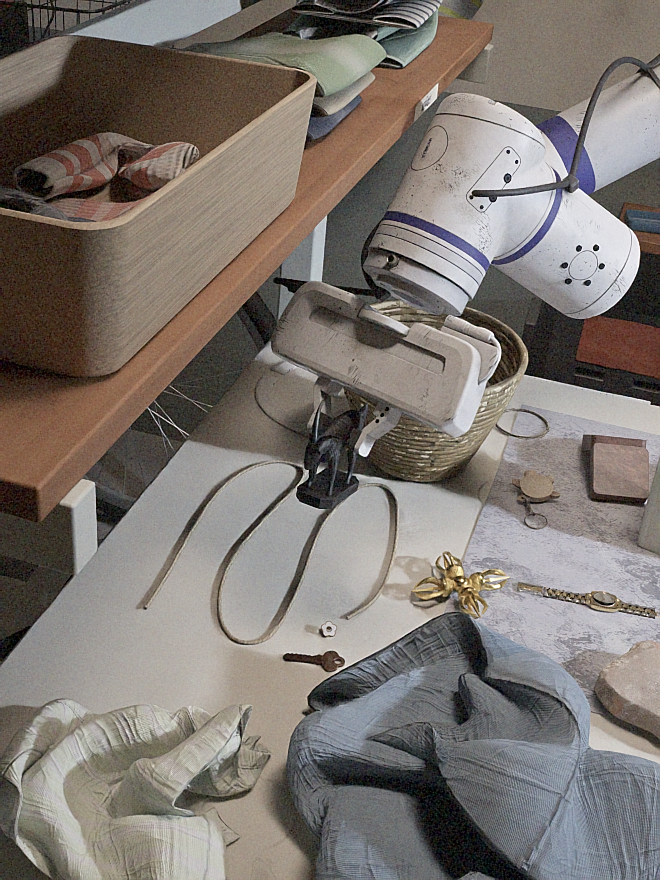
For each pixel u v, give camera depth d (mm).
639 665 1006
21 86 747
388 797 856
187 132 789
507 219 982
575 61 2143
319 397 1009
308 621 1072
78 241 512
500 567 1160
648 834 791
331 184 818
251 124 646
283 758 931
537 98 2198
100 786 871
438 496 1259
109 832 824
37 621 1044
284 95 759
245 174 658
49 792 831
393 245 965
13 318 549
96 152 751
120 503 2497
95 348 549
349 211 2431
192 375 2760
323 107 866
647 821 795
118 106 797
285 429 1350
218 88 770
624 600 1130
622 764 822
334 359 1002
